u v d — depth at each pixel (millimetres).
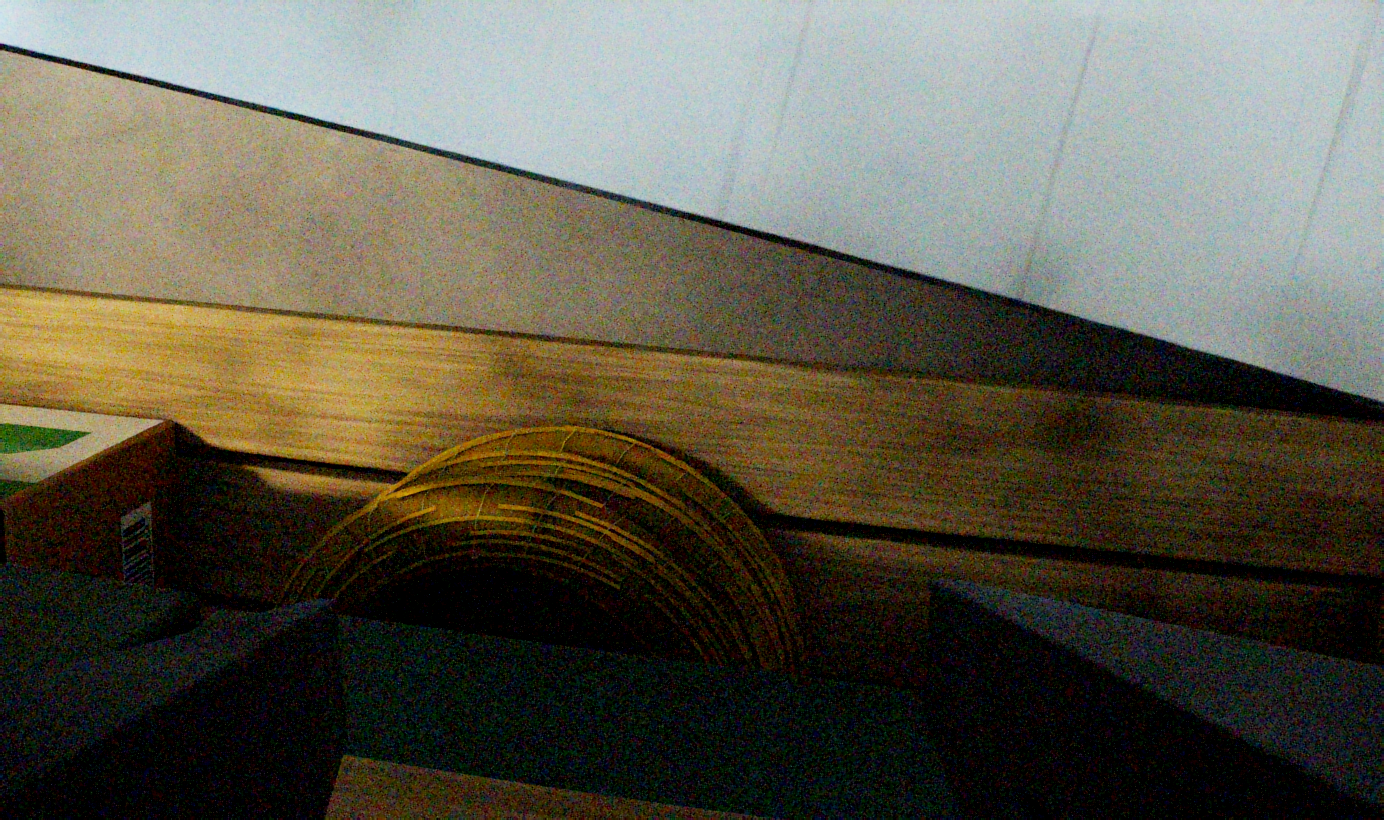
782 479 941
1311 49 248
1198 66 252
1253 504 898
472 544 838
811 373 924
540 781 323
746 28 262
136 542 954
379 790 252
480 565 848
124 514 937
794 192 267
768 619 905
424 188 1113
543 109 271
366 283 1135
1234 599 912
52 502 851
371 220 1124
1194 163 255
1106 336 1058
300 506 997
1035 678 83
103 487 909
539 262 1111
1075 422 905
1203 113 253
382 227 1124
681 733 351
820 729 358
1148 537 913
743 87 265
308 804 94
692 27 264
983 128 260
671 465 922
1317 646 910
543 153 273
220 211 1142
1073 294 263
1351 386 259
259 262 1146
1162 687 70
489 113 273
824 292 1083
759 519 966
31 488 834
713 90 266
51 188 1161
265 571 1011
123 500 934
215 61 279
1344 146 250
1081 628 84
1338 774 54
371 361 967
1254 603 911
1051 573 927
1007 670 88
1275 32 248
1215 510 903
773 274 1086
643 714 360
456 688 366
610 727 352
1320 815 54
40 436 937
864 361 1089
